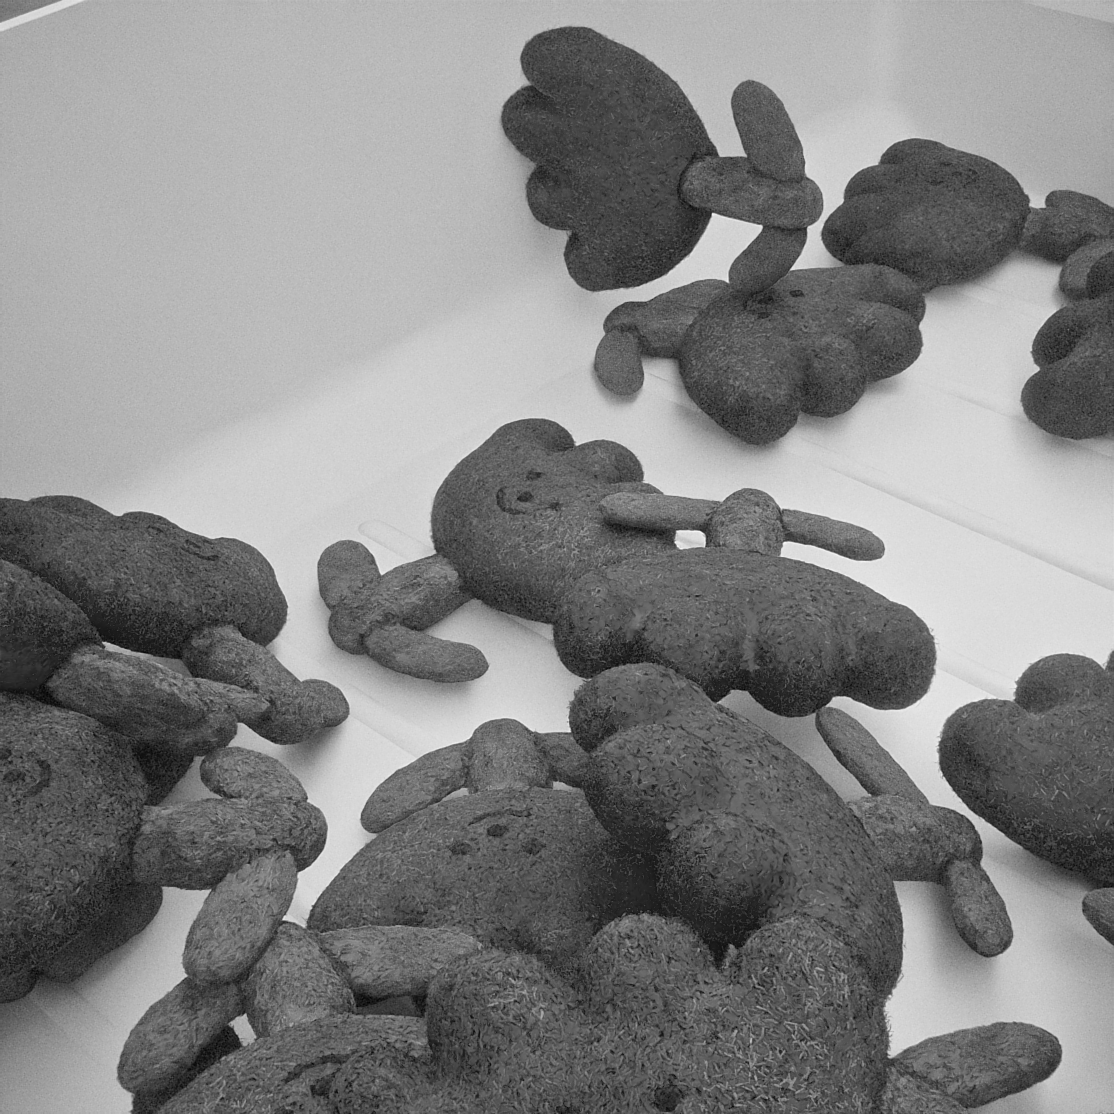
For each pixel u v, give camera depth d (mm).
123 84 420
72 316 432
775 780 322
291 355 478
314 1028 288
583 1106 240
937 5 576
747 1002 244
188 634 390
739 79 555
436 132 485
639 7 518
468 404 503
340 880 346
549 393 511
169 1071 300
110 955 363
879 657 369
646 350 514
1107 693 358
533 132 486
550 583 413
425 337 506
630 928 254
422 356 504
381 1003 348
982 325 519
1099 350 453
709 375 474
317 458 481
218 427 471
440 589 424
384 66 467
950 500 456
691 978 249
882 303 489
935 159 546
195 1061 311
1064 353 468
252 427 477
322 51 453
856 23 582
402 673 412
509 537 420
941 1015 334
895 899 321
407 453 491
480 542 422
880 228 521
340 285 481
